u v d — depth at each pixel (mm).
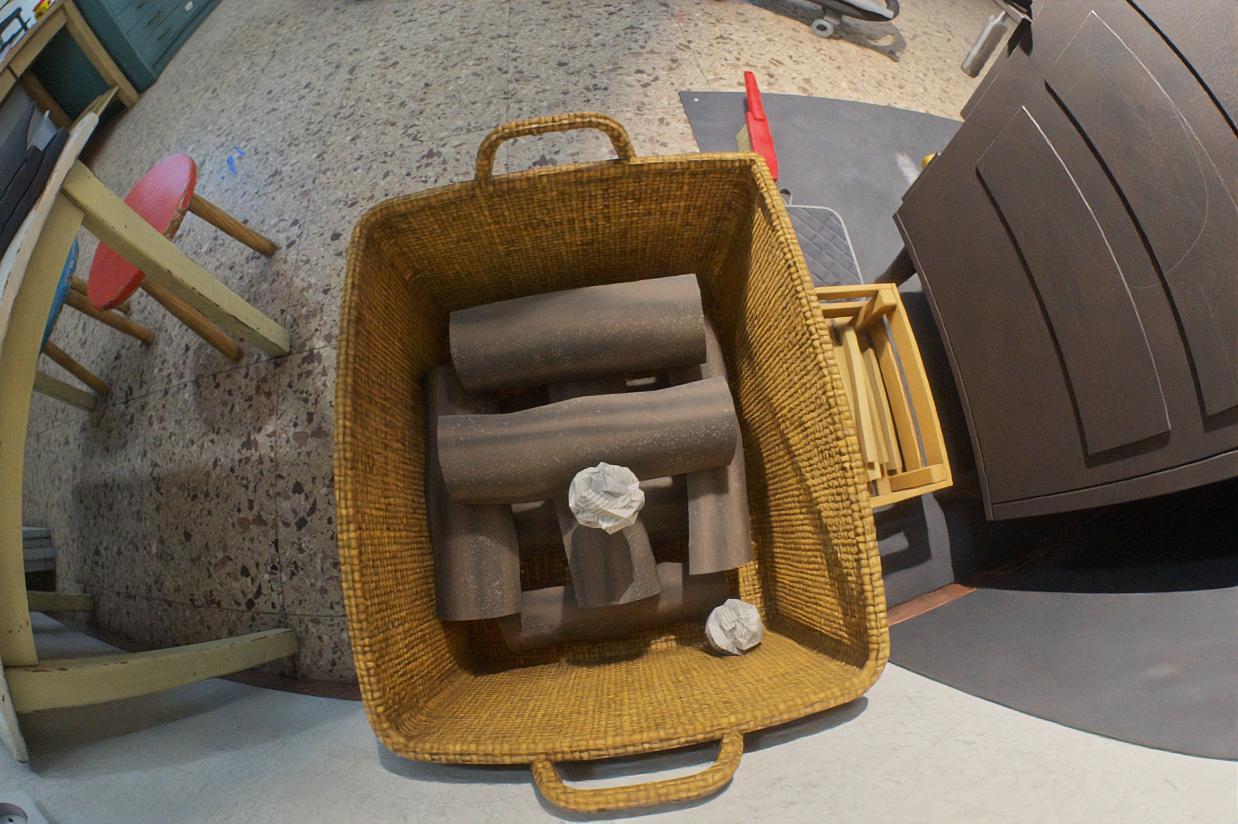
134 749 150
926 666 312
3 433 116
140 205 380
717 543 429
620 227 463
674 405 404
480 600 400
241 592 511
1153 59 97
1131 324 213
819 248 659
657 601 460
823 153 733
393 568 348
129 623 465
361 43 856
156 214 371
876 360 593
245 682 415
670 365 449
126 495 534
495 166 710
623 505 355
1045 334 321
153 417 578
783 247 356
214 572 515
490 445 384
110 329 629
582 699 353
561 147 722
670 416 403
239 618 499
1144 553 272
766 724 255
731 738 247
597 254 506
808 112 766
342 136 745
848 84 813
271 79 840
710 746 290
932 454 494
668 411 403
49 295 172
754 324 473
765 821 178
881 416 576
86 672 145
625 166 371
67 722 112
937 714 231
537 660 481
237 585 513
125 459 552
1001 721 183
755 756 259
